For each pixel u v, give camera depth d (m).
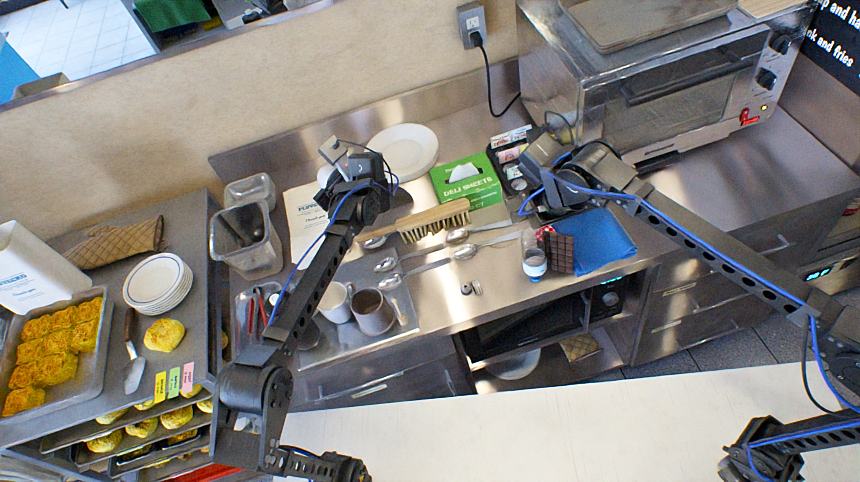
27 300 1.352
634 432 1.111
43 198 1.583
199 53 1.381
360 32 1.453
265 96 1.523
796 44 1.233
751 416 1.087
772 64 1.262
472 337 1.486
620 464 1.080
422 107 1.670
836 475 1.000
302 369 1.265
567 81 1.205
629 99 1.117
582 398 1.172
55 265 1.358
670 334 1.754
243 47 1.399
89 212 1.664
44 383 1.293
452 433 1.179
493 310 1.264
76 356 1.327
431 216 1.377
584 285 1.287
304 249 1.427
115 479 1.529
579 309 1.529
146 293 1.354
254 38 1.389
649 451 1.084
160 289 1.354
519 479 1.098
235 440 0.703
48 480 1.373
